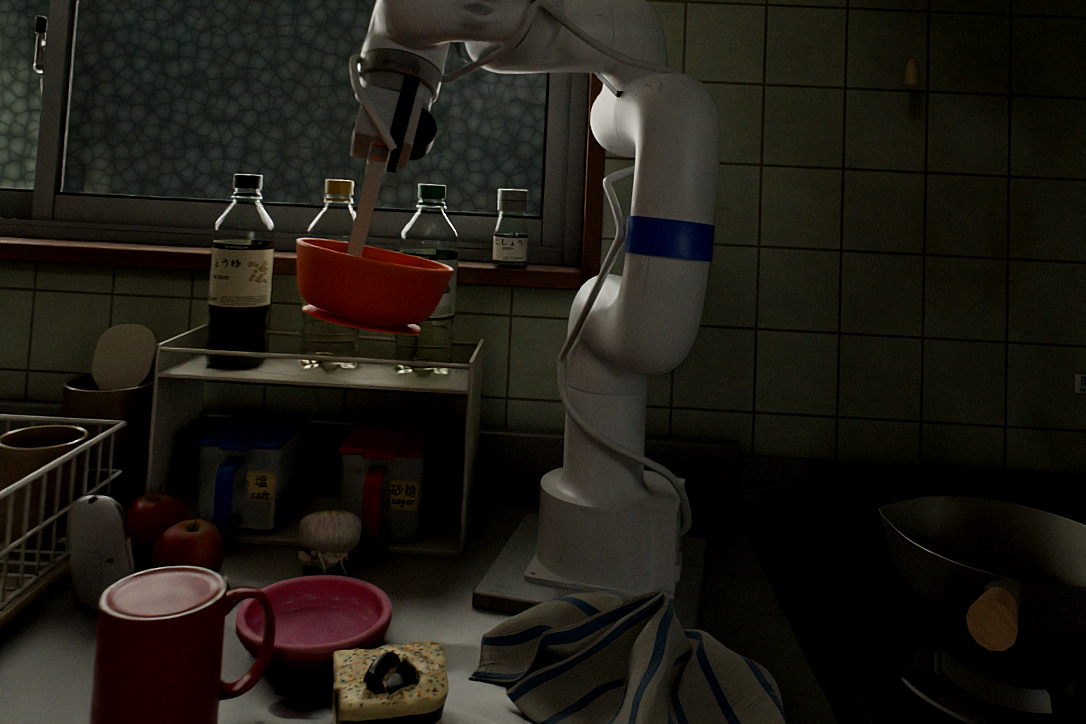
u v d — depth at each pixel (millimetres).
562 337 1083
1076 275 1068
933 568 693
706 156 783
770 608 826
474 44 849
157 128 1192
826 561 937
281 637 717
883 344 1070
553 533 839
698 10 1105
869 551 1042
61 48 1190
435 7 764
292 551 898
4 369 1102
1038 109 1083
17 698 635
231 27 1198
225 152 1187
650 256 764
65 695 641
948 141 1084
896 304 1073
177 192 1185
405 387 917
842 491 1047
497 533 968
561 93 1164
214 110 1191
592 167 1094
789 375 1071
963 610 675
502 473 1056
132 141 1192
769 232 1083
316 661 665
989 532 814
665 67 849
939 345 1068
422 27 768
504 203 1082
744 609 821
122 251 1083
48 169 1179
